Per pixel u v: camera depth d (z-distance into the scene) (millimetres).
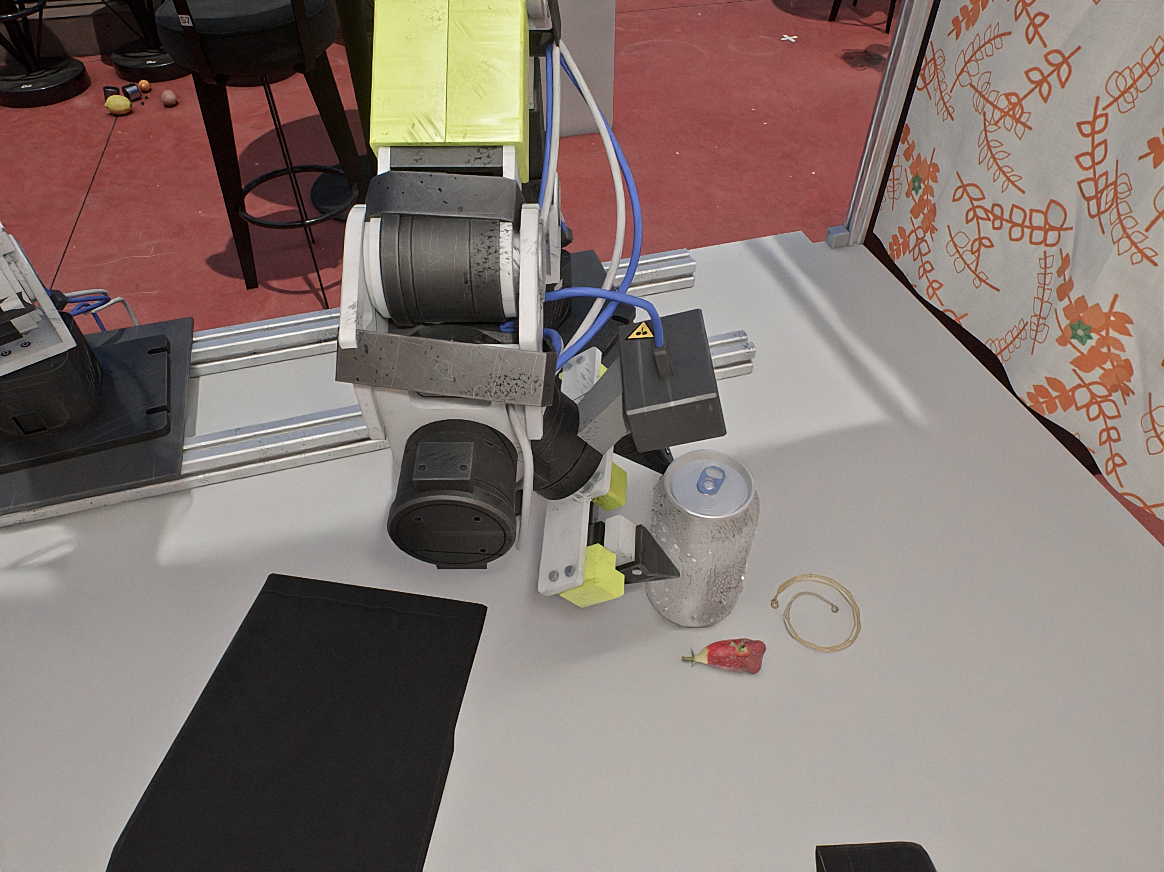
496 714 503
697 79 3489
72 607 561
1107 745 486
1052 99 621
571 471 426
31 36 3633
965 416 689
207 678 522
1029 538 596
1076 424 666
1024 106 645
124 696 514
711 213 2691
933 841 448
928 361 740
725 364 719
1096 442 649
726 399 706
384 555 590
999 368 1501
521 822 457
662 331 371
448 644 533
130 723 501
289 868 437
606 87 3011
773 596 562
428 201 325
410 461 353
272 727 494
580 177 2875
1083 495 625
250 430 641
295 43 1829
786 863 441
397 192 326
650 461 511
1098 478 1844
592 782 473
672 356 397
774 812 460
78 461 610
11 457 602
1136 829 452
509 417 347
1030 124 645
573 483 431
